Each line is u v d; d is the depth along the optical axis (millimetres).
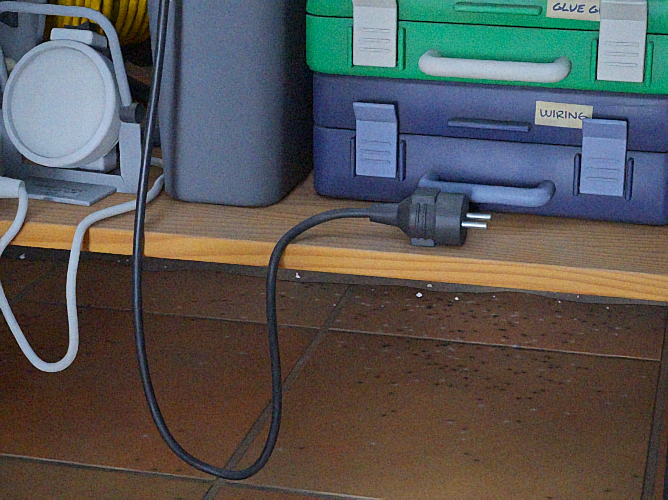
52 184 1211
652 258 1062
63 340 1485
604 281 1042
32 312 1553
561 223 1133
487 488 1206
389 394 1370
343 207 1169
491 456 1257
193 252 1110
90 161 1193
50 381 1396
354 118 1156
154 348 1467
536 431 1300
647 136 1099
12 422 1317
